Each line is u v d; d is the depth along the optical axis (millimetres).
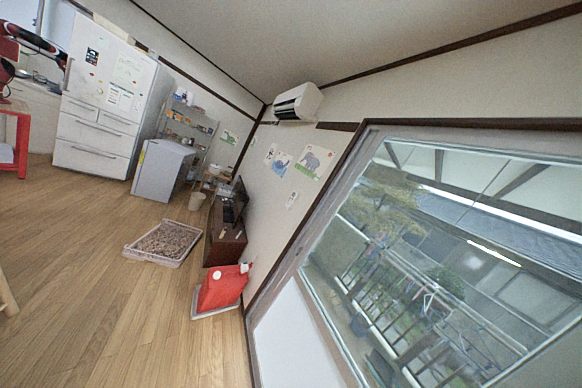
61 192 1230
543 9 365
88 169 1513
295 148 1319
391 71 743
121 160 1624
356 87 924
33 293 694
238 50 1417
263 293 1053
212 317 1013
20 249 802
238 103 2547
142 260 1100
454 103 486
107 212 1300
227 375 795
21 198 1026
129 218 1368
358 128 795
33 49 1341
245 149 2999
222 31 1244
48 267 801
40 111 1316
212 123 2485
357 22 645
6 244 788
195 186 2637
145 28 1649
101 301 798
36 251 831
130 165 1731
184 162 1797
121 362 657
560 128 317
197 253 1425
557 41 347
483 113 420
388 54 708
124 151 1604
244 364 872
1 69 927
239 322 1070
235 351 907
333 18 683
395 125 662
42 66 1413
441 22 498
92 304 770
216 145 2683
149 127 1823
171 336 823
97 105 1348
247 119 2753
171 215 1696
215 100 2353
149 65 1407
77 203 1223
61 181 1322
